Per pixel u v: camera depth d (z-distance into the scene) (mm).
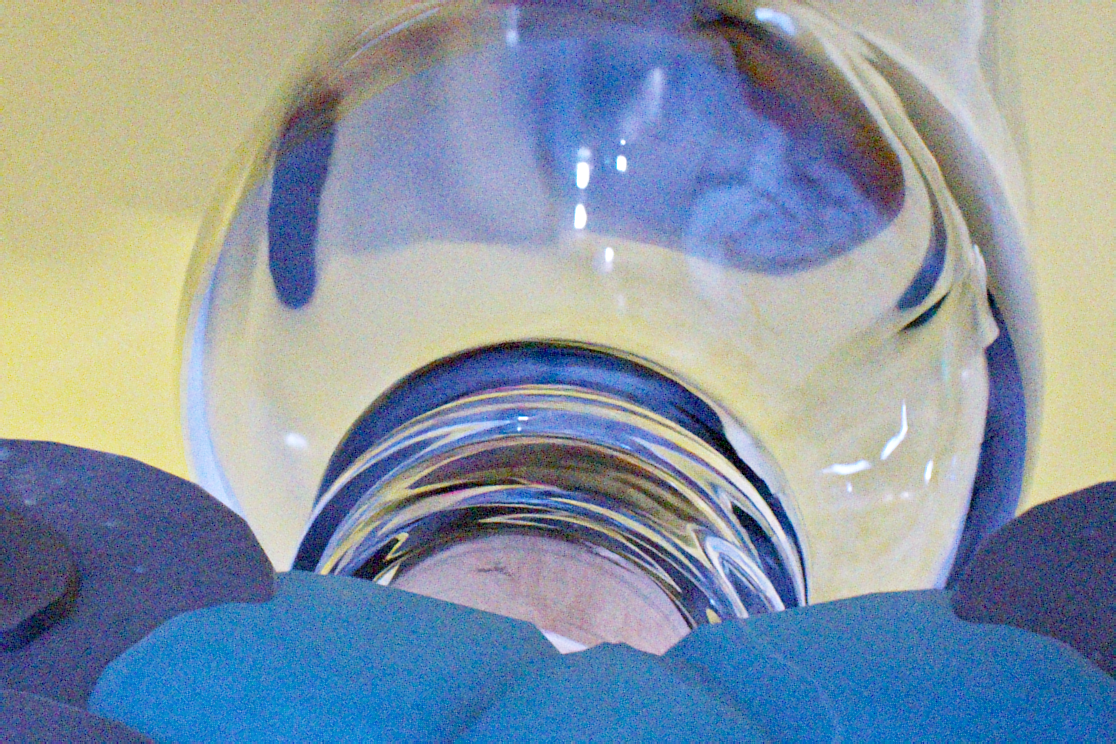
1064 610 73
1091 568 75
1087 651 71
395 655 70
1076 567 75
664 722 67
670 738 67
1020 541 76
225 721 68
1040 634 72
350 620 72
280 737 67
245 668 69
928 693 68
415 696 68
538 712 68
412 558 118
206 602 73
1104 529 76
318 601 74
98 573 75
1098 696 68
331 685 69
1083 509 77
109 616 73
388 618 73
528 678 71
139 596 74
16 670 71
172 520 77
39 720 68
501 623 73
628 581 114
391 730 67
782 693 69
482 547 114
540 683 70
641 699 69
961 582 74
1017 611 73
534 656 72
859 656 70
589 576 112
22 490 78
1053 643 71
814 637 72
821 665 70
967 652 70
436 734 68
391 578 119
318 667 69
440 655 71
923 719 67
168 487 78
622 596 112
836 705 68
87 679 70
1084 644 71
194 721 68
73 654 71
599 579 112
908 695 68
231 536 76
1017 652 70
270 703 68
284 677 69
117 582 74
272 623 72
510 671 71
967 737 67
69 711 68
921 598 74
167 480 79
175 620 72
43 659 71
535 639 73
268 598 74
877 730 67
